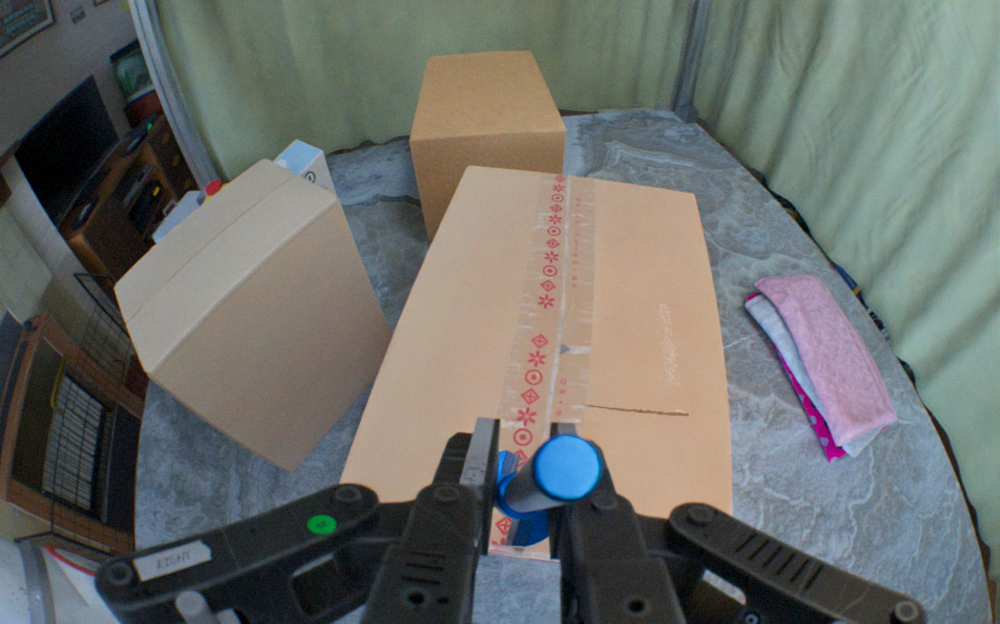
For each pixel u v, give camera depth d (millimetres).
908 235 436
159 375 206
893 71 379
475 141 508
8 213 511
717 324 315
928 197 383
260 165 364
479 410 271
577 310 330
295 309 322
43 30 620
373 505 62
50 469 470
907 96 368
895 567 241
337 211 326
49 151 790
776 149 732
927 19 273
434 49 732
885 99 414
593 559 53
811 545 306
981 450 259
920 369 423
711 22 781
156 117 1533
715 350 298
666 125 920
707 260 365
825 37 490
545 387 284
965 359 315
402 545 53
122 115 1520
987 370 273
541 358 300
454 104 562
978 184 281
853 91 488
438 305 331
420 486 232
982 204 279
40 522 346
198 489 346
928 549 235
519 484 63
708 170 793
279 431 348
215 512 331
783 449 399
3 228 486
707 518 59
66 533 447
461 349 305
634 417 266
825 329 464
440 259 365
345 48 691
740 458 399
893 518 293
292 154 449
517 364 297
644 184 749
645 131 892
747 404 447
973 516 276
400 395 276
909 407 400
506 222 400
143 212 1424
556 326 320
